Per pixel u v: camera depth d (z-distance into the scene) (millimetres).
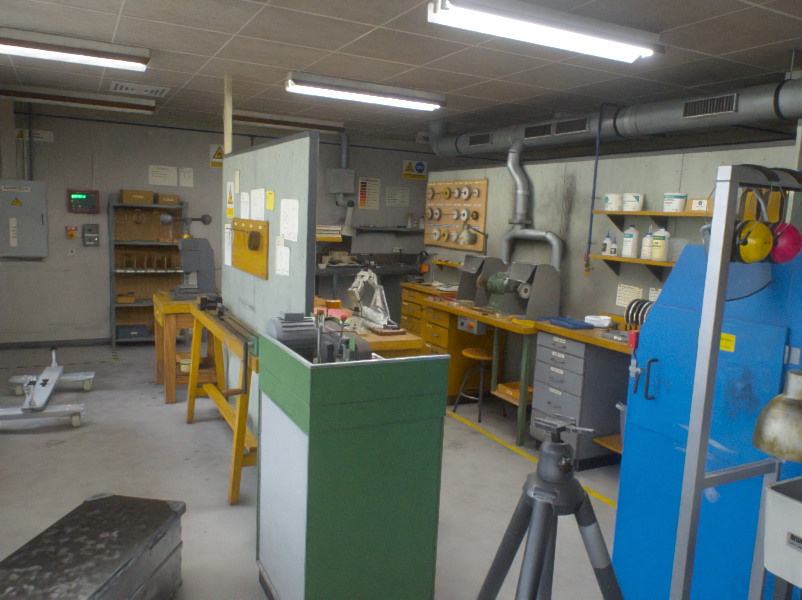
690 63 3672
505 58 3743
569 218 4743
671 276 2060
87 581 2034
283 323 2422
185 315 4964
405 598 2296
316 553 2099
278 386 2314
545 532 1109
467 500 3524
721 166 1450
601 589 1186
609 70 3920
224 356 4749
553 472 1135
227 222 4553
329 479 2082
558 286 4632
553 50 3519
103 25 3428
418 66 4037
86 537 2299
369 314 3674
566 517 3375
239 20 3223
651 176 4071
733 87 4235
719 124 3658
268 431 2491
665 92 4490
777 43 3196
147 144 6863
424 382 2200
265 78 4637
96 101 5588
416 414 2203
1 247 6249
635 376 2177
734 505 1882
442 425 2264
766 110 3361
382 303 3735
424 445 2238
